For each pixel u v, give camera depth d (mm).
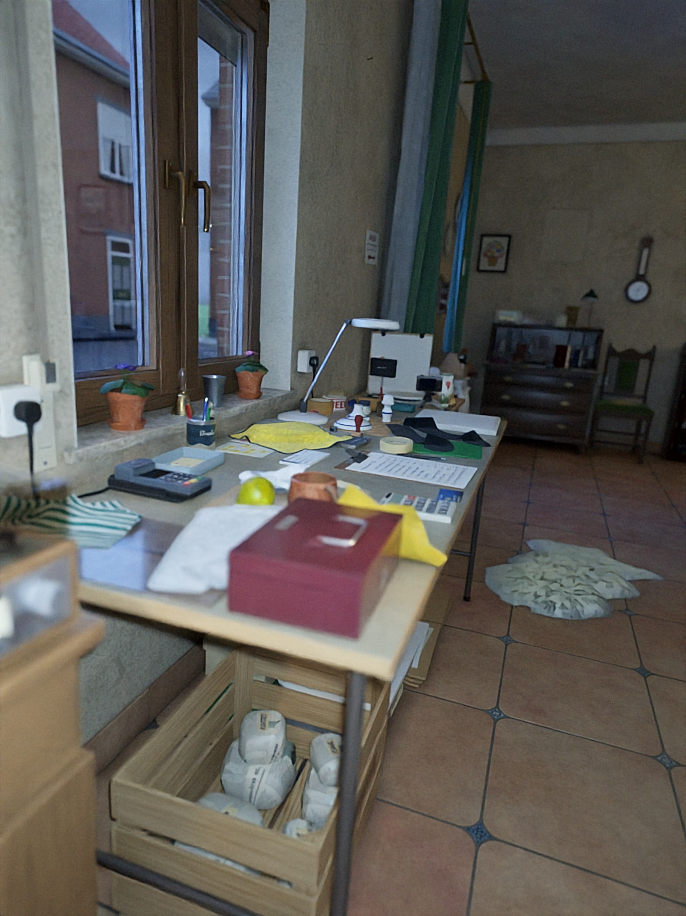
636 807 1511
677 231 5138
